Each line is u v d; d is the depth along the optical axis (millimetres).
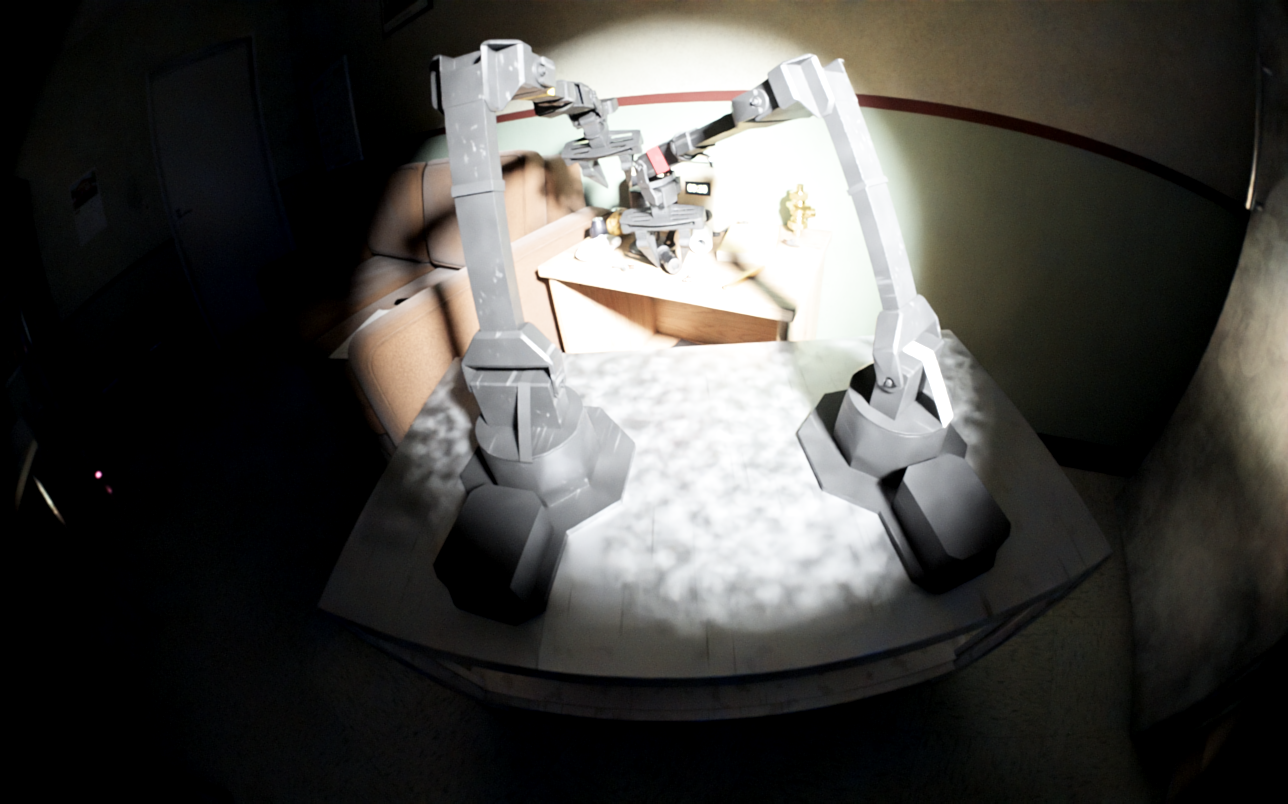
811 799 379
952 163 755
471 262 346
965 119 695
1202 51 248
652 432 514
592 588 338
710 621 306
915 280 925
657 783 437
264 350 1775
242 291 2029
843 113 346
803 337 890
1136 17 341
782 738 500
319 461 1091
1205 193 400
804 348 647
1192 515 350
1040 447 409
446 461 474
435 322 726
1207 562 244
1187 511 372
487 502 362
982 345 906
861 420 405
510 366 380
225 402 1335
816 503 405
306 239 2383
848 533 368
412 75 1338
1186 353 562
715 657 277
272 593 632
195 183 1477
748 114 396
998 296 833
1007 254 779
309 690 446
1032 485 365
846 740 472
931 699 498
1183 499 400
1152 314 606
